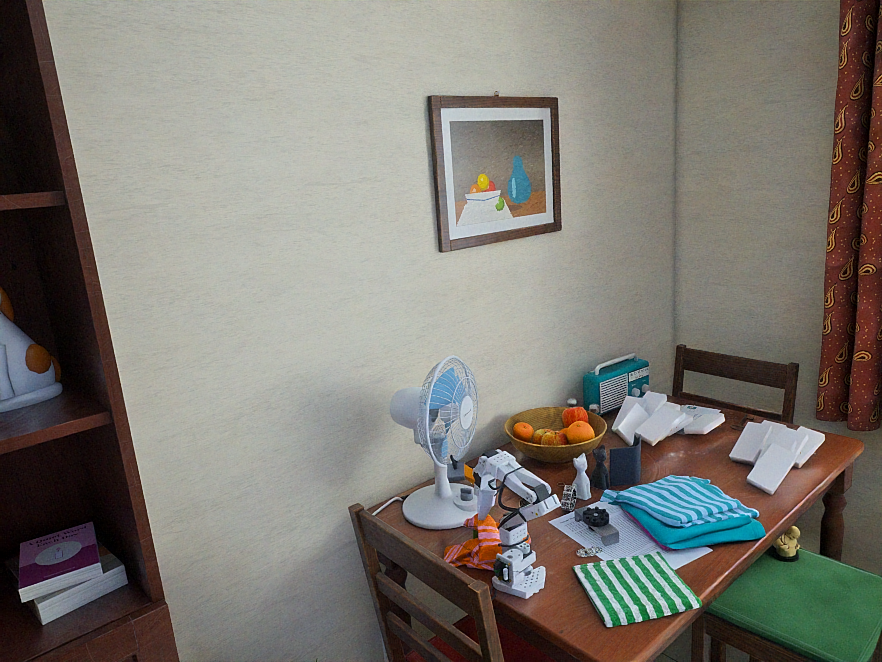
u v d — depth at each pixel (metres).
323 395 1.559
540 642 1.281
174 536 1.363
